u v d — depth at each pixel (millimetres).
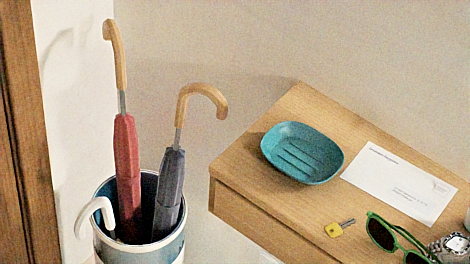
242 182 1737
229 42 1951
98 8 2084
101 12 2100
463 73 1629
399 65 1707
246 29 1898
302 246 1713
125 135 2114
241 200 1748
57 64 2071
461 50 1605
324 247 1681
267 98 1978
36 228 2300
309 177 1743
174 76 2129
